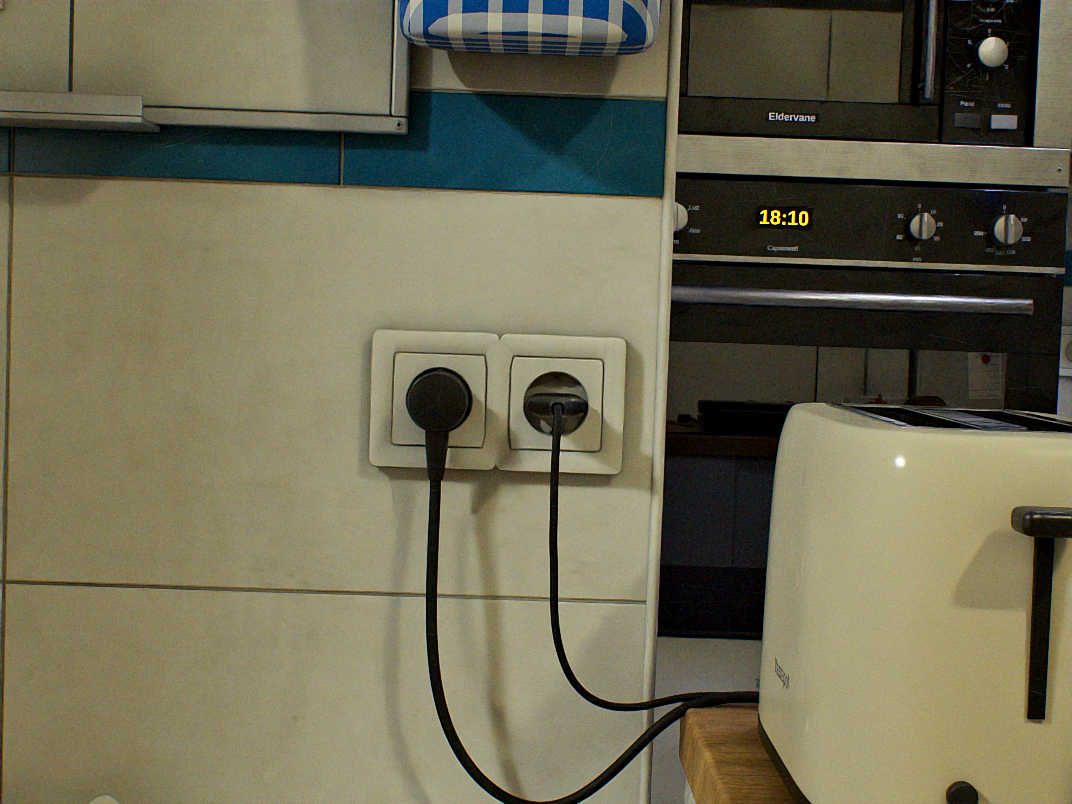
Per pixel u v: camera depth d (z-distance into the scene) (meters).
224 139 0.984
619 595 1.003
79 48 0.971
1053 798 0.686
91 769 1.003
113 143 0.983
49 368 0.989
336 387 0.993
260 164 0.985
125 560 0.996
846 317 2.098
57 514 0.994
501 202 0.989
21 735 1.001
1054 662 0.685
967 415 0.826
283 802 1.006
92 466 0.993
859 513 0.707
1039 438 0.696
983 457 0.689
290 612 1.000
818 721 0.734
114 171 0.984
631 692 1.006
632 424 0.998
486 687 1.004
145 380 0.991
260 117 0.971
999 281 2.099
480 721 1.006
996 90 2.102
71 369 0.990
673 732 2.145
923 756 0.687
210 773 1.004
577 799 0.972
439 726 1.005
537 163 0.988
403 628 1.002
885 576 0.693
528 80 0.985
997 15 2.096
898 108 2.101
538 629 1.003
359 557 0.999
